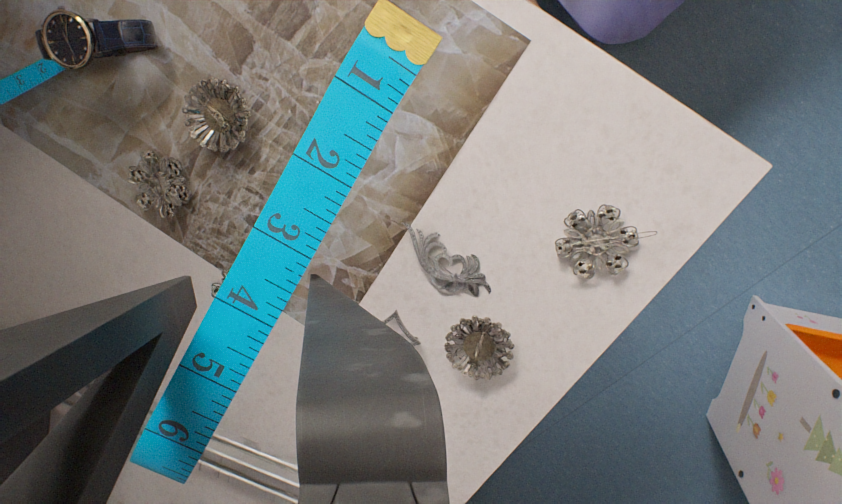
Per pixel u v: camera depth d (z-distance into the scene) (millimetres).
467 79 380
